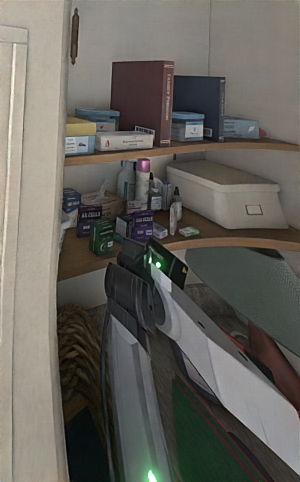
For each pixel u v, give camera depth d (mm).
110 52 1127
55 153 324
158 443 463
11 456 297
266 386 559
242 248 1064
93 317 1072
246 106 1236
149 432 464
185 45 1316
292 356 1270
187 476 942
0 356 293
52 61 322
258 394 555
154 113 899
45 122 319
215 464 977
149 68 929
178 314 581
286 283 1049
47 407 317
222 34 1332
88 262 759
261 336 1133
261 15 1218
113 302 516
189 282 1304
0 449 293
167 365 1093
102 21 1111
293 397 1116
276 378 1125
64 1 329
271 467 1039
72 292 1059
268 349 1127
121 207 993
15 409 304
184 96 1105
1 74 297
